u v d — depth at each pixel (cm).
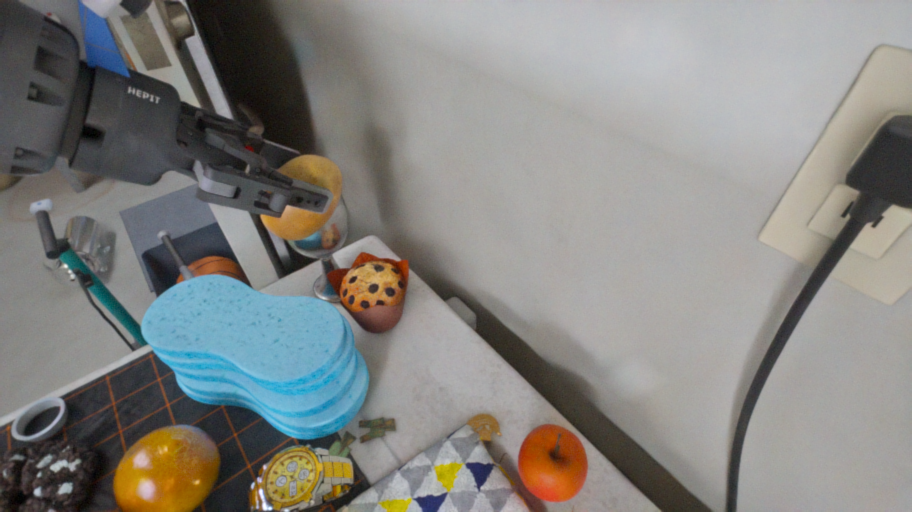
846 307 24.6
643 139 29.8
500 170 44.1
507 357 63.2
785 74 21.8
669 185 29.9
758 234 26.6
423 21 42.7
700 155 27.2
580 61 30.8
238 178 29.2
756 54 22.4
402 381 47.2
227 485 39.7
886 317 23.3
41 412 45.3
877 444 26.8
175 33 51.6
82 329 159.6
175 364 42.9
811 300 24.2
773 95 22.6
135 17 26.5
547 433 37.0
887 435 26.1
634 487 39.3
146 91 27.8
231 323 43.7
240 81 115.5
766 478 35.1
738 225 27.3
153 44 47.7
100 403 45.9
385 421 44.0
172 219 204.5
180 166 29.6
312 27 64.0
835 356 26.3
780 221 24.8
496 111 40.4
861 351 25.1
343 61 61.0
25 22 23.1
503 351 63.4
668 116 27.6
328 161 38.5
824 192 22.5
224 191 29.1
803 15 20.3
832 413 28.1
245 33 91.9
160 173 29.4
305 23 65.3
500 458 41.1
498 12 34.7
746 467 36.2
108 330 159.0
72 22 191.7
